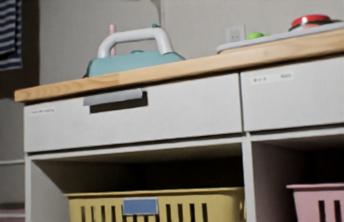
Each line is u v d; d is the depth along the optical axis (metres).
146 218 1.533
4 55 1.790
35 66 2.065
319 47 0.902
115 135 1.130
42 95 1.220
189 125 1.041
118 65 1.254
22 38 2.119
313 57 0.937
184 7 1.745
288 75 0.948
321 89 0.916
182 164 1.685
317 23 1.009
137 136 1.101
